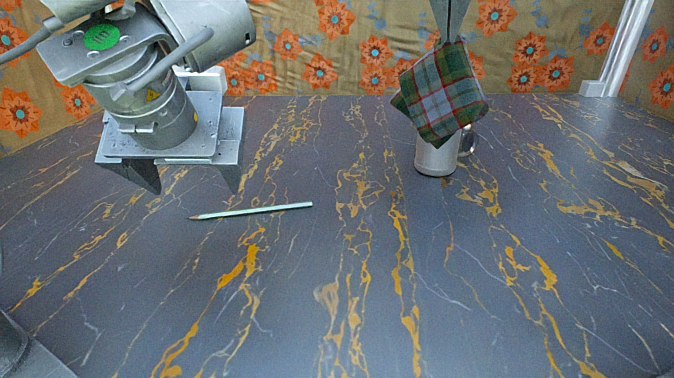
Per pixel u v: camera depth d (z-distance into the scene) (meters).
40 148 0.713
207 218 0.478
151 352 0.307
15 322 0.326
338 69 0.960
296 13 0.894
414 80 0.494
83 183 0.579
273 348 0.308
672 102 0.752
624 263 0.388
